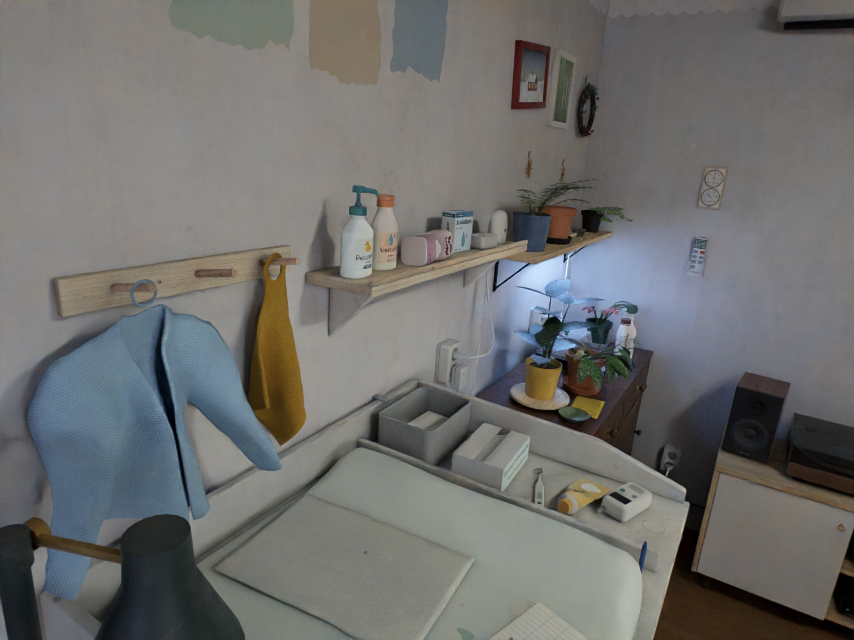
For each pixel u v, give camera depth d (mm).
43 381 667
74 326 743
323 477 1174
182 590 428
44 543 448
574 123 2277
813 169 2102
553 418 1807
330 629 816
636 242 2478
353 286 1041
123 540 419
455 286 1665
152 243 814
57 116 676
